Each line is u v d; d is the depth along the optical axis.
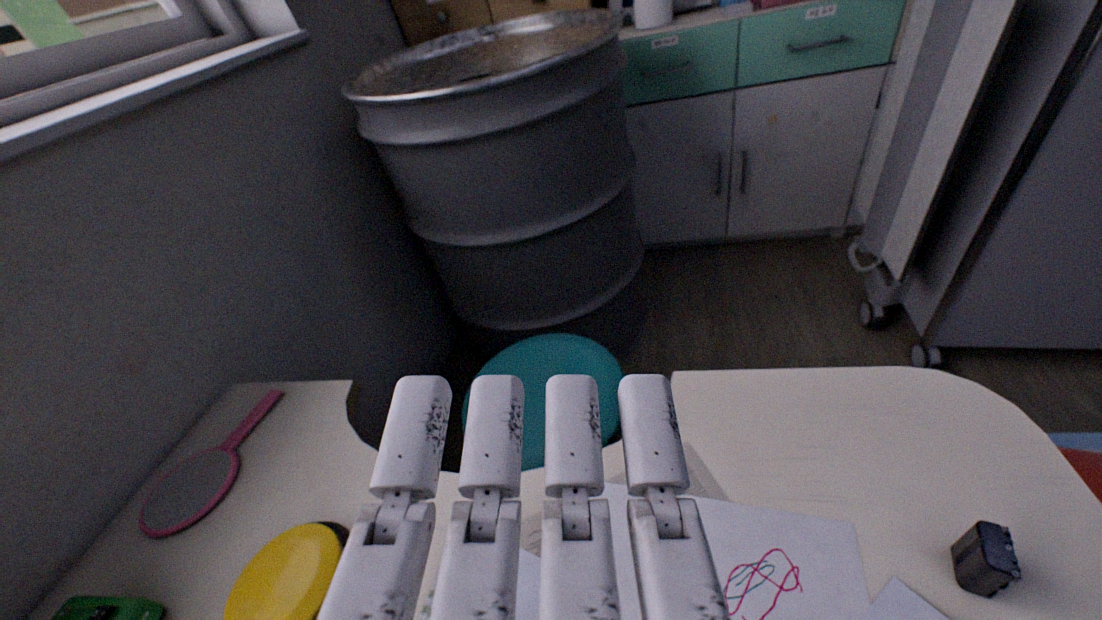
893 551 0.389
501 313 1.102
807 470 0.454
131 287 0.620
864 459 0.451
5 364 0.501
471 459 0.100
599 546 0.087
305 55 0.961
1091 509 0.386
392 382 1.188
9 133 0.533
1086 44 0.638
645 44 1.201
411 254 1.318
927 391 0.493
